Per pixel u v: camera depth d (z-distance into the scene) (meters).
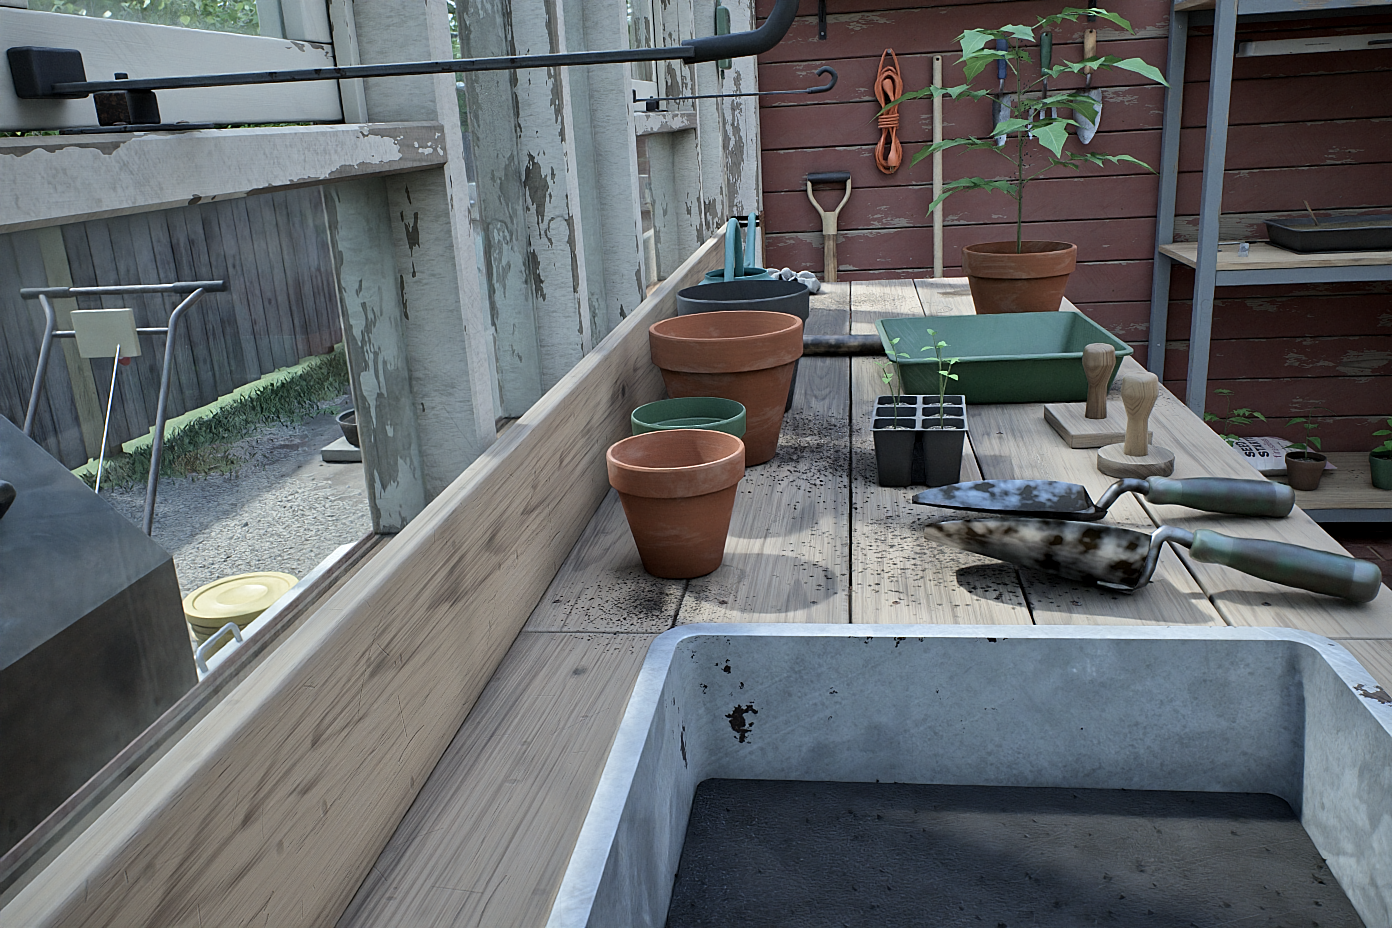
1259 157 3.195
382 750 0.554
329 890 0.497
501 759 0.631
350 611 0.524
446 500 0.670
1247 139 3.185
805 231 3.430
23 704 0.814
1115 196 3.278
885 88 3.218
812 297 2.103
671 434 0.907
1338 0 2.652
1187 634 0.723
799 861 0.695
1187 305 3.344
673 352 1.070
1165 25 3.125
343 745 0.512
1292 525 0.895
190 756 0.406
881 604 0.797
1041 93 3.221
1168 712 0.732
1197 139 3.203
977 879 0.670
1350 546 3.070
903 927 0.634
